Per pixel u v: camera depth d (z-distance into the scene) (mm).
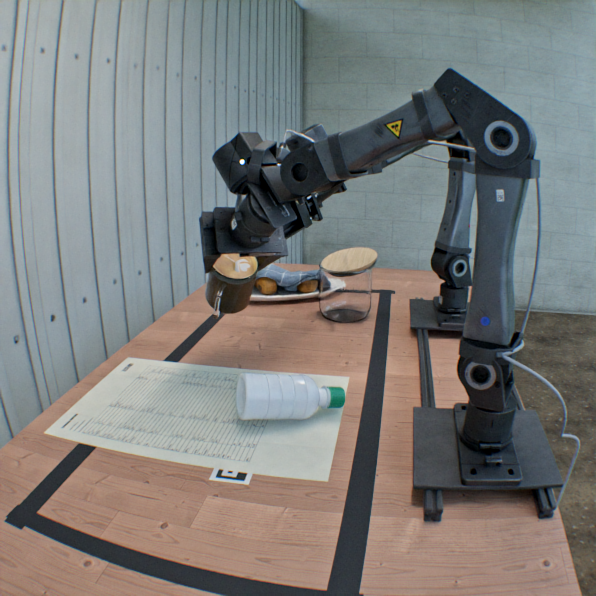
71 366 1190
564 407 541
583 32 2847
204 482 584
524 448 591
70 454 615
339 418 737
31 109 931
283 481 592
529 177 480
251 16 2241
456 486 531
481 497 543
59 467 582
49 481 549
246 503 549
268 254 772
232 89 2145
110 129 1272
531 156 506
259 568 446
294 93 3257
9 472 549
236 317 1161
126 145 1367
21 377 990
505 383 553
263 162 658
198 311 1200
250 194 666
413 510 532
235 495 563
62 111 1038
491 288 533
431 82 3276
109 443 651
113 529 483
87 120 1158
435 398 790
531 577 396
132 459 621
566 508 1459
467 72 3193
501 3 2948
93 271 1273
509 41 3038
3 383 917
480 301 543
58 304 1128
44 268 1065
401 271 1567
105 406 751
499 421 565
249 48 2286
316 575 438
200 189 1927
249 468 616
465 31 3095
